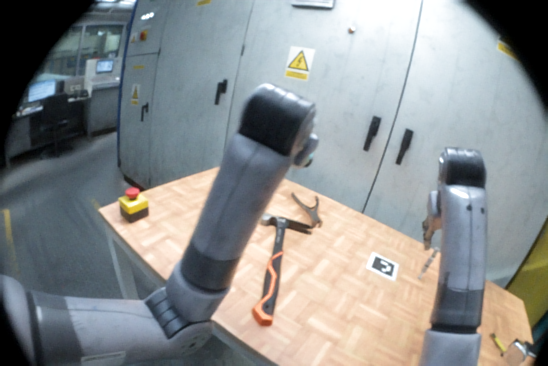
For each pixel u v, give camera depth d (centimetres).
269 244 69.4
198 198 82.1
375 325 51.5
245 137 25.2
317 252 70.6
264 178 25.2
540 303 69.9
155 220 67.2
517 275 76.7
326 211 92.5
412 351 45.9
